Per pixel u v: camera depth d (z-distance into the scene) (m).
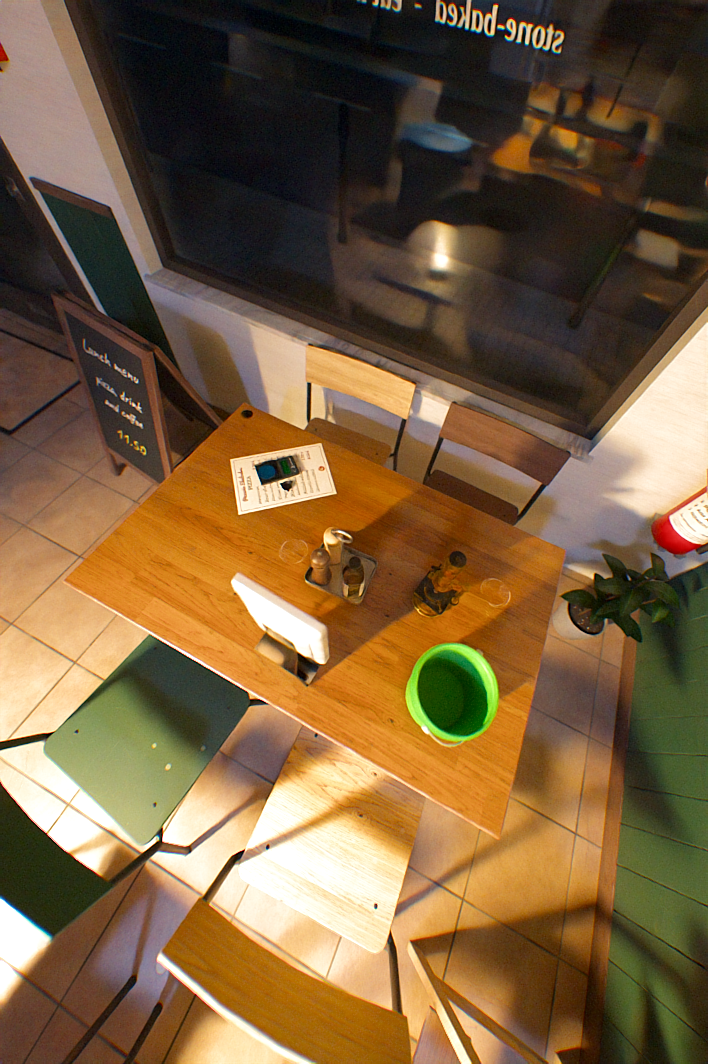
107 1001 1.100
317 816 1.018
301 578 1.054
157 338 2.028
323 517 1.161
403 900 1.277
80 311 1.347
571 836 1.415
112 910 1.193
